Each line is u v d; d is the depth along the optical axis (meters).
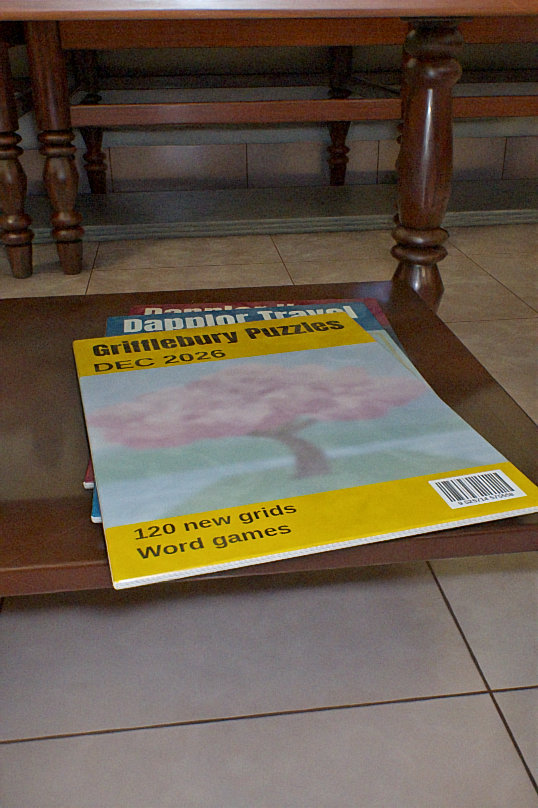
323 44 1.142
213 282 1.202
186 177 1.814
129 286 1.188
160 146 1.778
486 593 0.558
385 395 0.466
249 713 0.464
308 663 0.499
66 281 1.213
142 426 0.433
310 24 1.128
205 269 1.263
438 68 0.633
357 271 1.247
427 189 0.674
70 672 0.494
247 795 0.416
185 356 0.521
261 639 0.519
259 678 0.489
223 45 1.126
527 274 1.226
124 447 0.413
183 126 1.775
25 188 1.177
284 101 1.174
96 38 1.102
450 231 1.466
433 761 0.434
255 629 0.527
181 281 1.208
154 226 1.432
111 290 1.172
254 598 0.555
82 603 0.552
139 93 1.734
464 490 0.373
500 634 0.521
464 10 0.250
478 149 1.868
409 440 0.417
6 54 1.095
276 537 0.341
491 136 1.868
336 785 0.421
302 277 1.221
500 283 1.187
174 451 0.408
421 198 0.678
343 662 0.500
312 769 0.430
